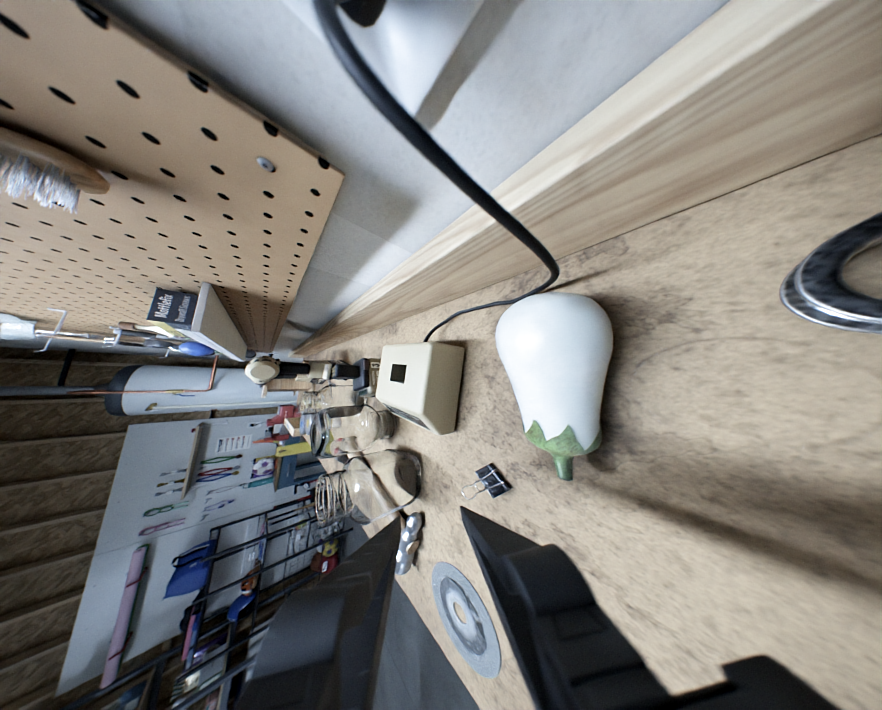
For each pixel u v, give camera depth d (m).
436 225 0.194
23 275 0.281
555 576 0.060
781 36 0.067
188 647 1.659
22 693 1.445
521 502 0.189
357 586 0.064
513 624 0.071
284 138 0.110
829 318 0.094
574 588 0.057
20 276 0.285
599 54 0.090
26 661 1.422
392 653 1.611
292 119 0.116
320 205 0.152
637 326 0.145
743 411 0.109
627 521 0.136
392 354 0.286
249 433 2.266
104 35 0.077
